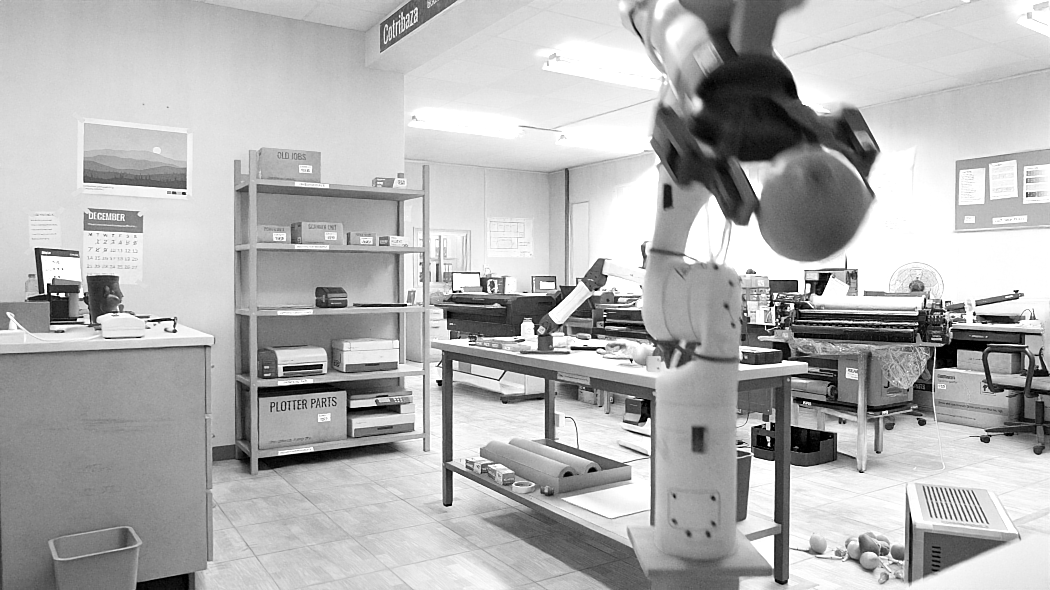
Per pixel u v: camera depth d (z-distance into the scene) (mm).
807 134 453
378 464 4396
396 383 5088
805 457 4320
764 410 5706
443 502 3592
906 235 6722
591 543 3081
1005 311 6014
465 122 7559
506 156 10022
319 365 4441
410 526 3292
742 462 2669
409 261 10294
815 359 4621
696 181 443
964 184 6271
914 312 4115
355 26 4840
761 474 4164
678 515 828
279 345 4661
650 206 9504
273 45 4619
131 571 2228
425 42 4423
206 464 2584
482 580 2701
